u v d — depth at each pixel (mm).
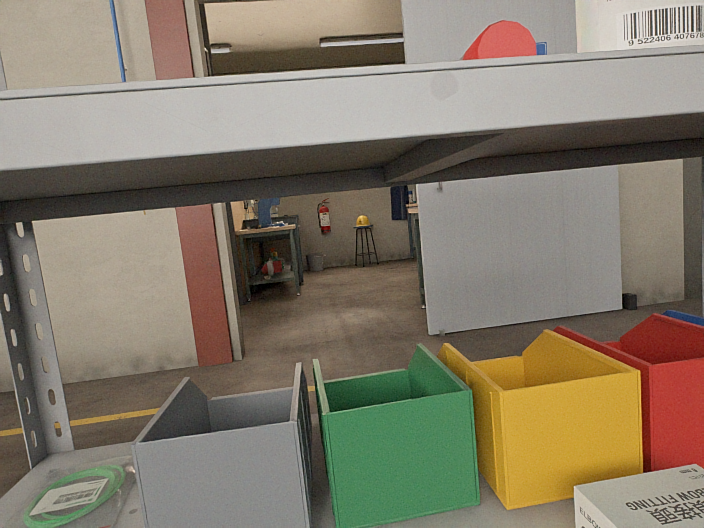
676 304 2866
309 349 2701
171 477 402
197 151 199
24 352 631
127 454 630
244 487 409
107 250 2475
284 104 201
